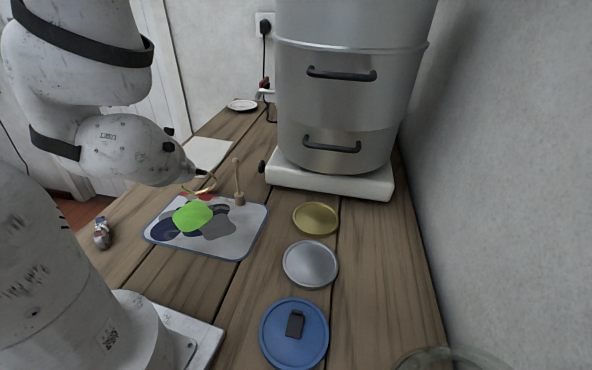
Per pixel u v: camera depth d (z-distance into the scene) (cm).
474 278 32.1
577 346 18.7
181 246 44.6
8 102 142.3
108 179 174.4
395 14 34.2
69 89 24.2
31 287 14.8
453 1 53.1
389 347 33.0
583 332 18.4
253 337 33.5
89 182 179.4
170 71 111.1
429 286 40.1
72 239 17.9
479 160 34.9
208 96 115.5
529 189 25.4
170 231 47.3
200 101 117.7
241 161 67.5
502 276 27.3
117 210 51.5
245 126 84.8
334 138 45.0
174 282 39.3
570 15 23.6
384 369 31.0
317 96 41.4
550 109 24.3
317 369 30.8
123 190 177.9
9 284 13.7
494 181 31.0
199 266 41.7
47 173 171.8
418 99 67.4
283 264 41.3
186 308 36.2
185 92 116.7
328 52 37.0
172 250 44.1
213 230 47.8
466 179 37.5
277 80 47.3
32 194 14.5
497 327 26.9
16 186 13.7
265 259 43.2
